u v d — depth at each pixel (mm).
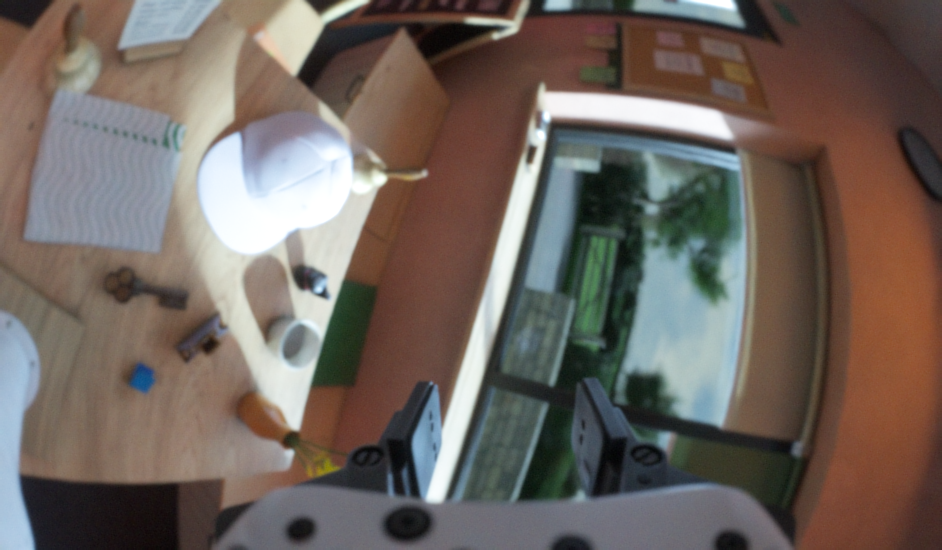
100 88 168
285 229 479
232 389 446
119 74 183
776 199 845
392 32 1428
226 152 358
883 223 483
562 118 1286
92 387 229
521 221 1181
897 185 437
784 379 714
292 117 375
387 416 1054
